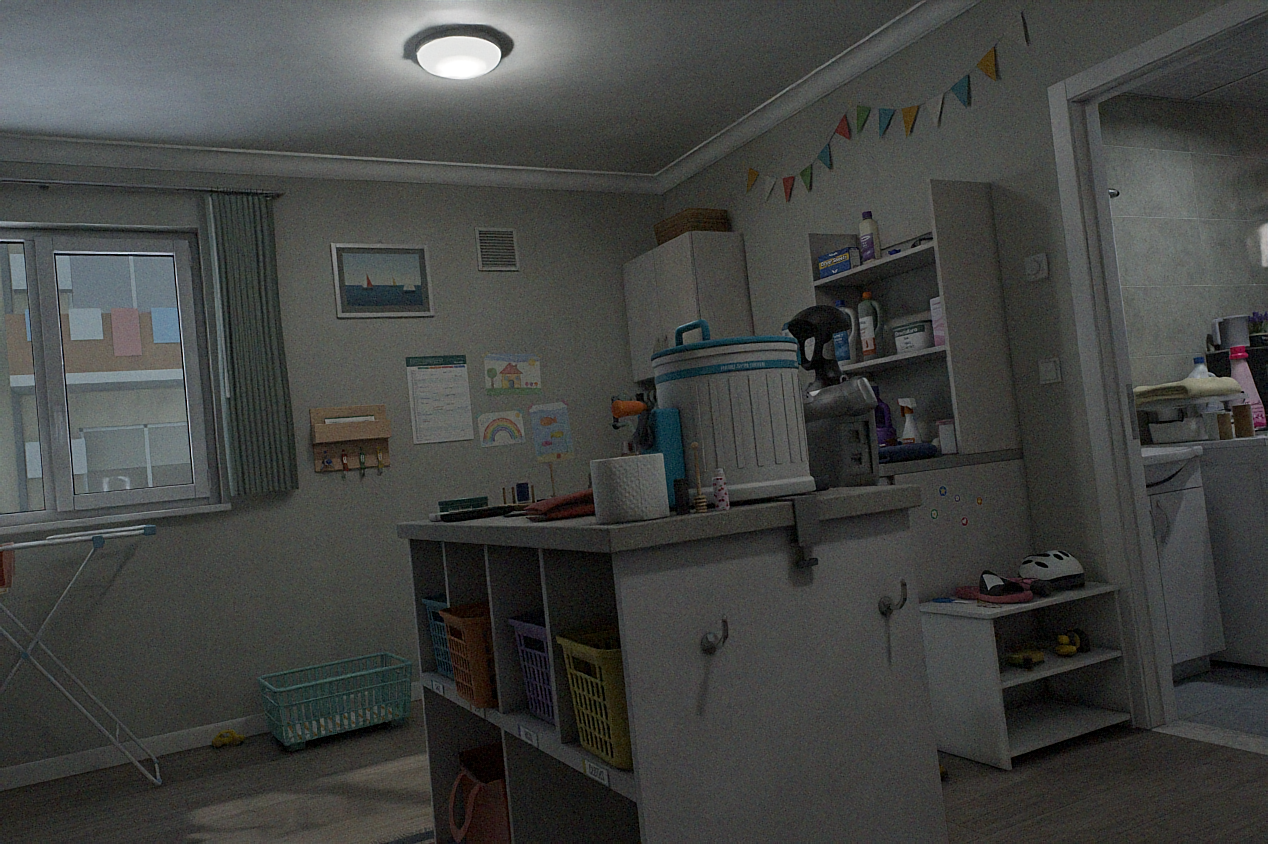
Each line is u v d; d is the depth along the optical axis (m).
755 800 1.496
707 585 1.490
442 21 3.369
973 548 3.290
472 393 4.876
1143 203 4.265
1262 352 4.383
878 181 3.984
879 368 3.948
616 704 1.472
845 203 4.167
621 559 1.425
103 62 3.433
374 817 3.015
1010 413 3.432
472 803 2.197
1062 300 3.265
